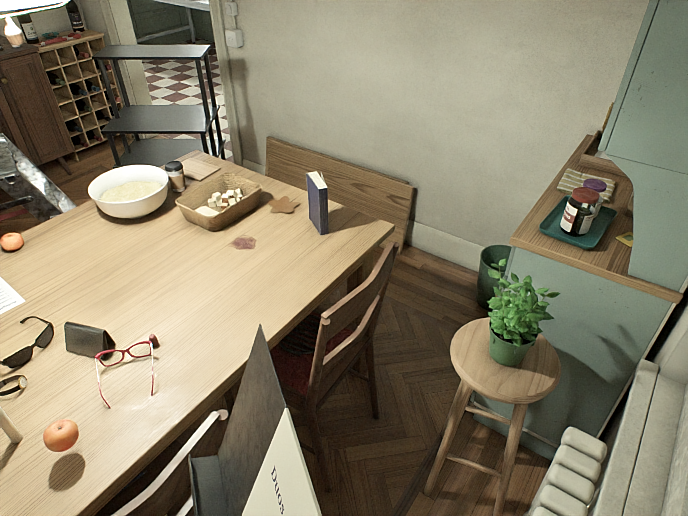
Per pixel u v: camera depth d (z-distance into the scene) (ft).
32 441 3.426
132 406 3.649
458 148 7.708
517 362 4.289
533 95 6.638
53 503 3.092
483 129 7.304
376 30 7.479
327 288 4.709
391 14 7.209
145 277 4.797
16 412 3.608
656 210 3.781
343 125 8.806
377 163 8.804
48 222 5.537
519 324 3.919
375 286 4.316
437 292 8.265
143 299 4.552
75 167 11.687
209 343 4.133
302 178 9.720
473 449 6.035
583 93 6.269
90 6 11.309
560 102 6.485
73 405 3.655
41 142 10.435
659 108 3.424
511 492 5.620
